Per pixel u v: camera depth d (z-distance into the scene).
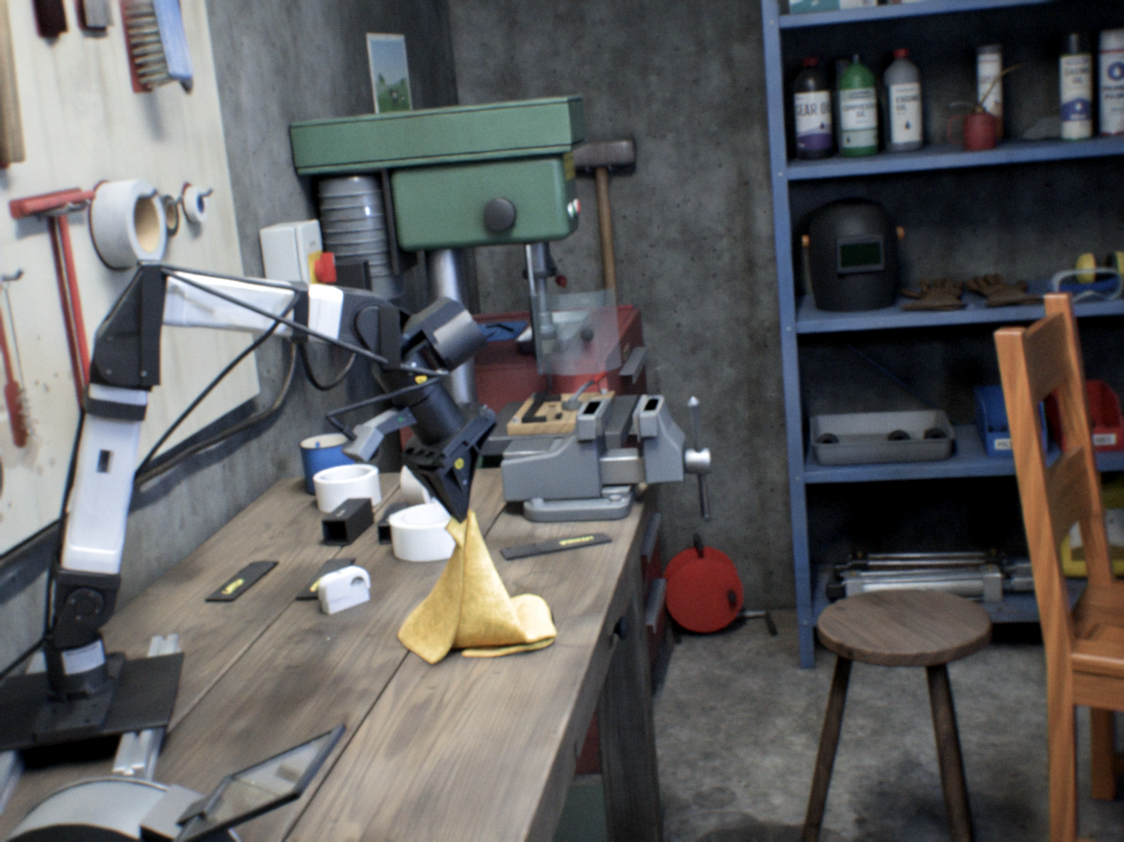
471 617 1.650
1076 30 3.650
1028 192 3.761
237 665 1.700
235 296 1.500
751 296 3.945
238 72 2.439
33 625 1.728
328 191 2.698
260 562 2.055
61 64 1.821
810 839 2.687
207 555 2.129
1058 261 3.788
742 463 4.059
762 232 3.900
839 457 3.630
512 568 1.944
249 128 2.474
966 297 3.634
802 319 3.549
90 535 1.498
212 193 2.258
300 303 1.511
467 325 1.577
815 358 3.955
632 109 3.882
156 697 1.536
